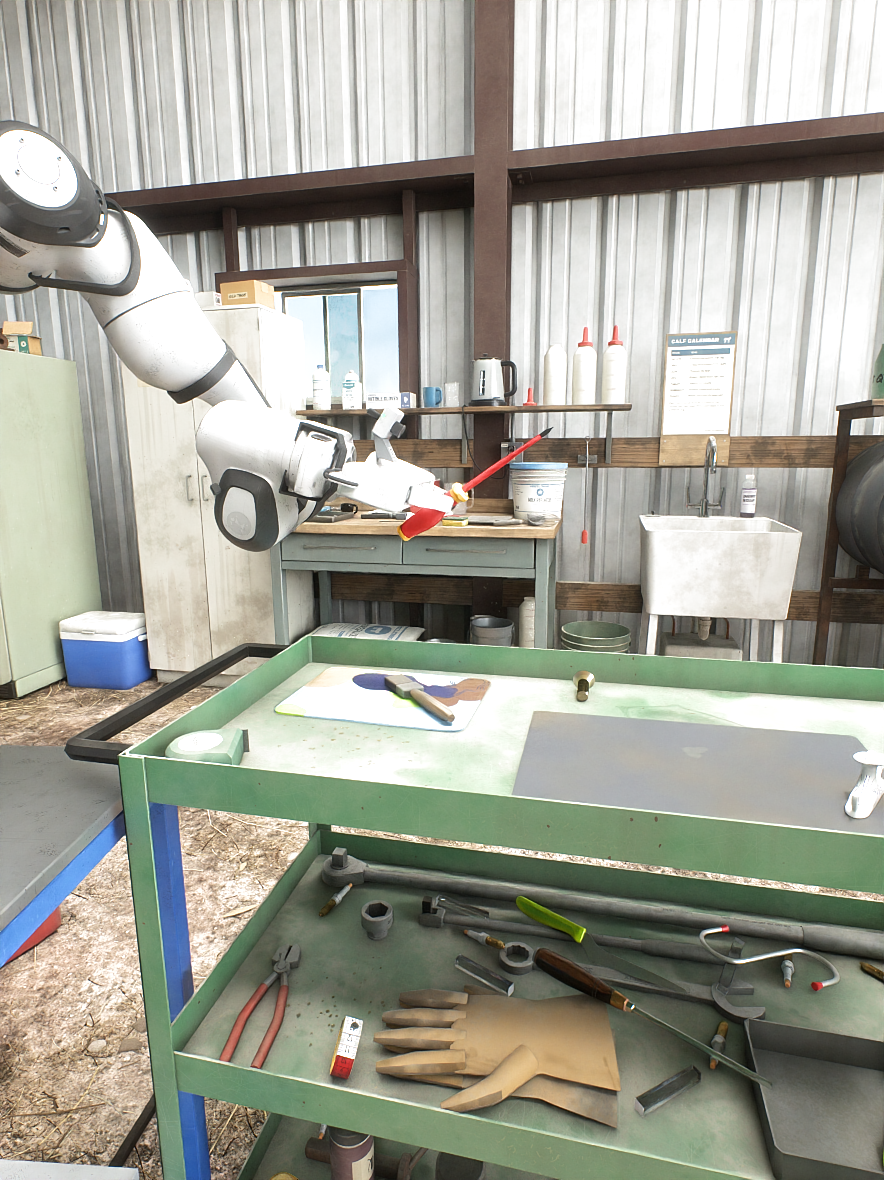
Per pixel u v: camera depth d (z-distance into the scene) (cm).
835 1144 68.8
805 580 329.9
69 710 314.1
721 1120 71.7
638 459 317.7
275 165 349.1
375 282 345.6
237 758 73.8
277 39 337.0
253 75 342.9
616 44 304.6
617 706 92.5
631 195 314.9
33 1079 130.2
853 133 274.8
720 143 285.9
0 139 61.5
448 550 281.0
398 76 327.7
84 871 65.9
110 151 367.6
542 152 301.8
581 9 305.1
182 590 333.1
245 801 66.2
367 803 63.2
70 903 180.6
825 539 324.4
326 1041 81.6
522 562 278.4
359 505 350.0
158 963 72.5
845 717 88.2
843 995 87.9
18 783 75.4
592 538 351.0
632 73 305.4
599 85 311.1
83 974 156.1
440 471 360.4
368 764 76.1
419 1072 74.2
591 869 108.2
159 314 75.4
